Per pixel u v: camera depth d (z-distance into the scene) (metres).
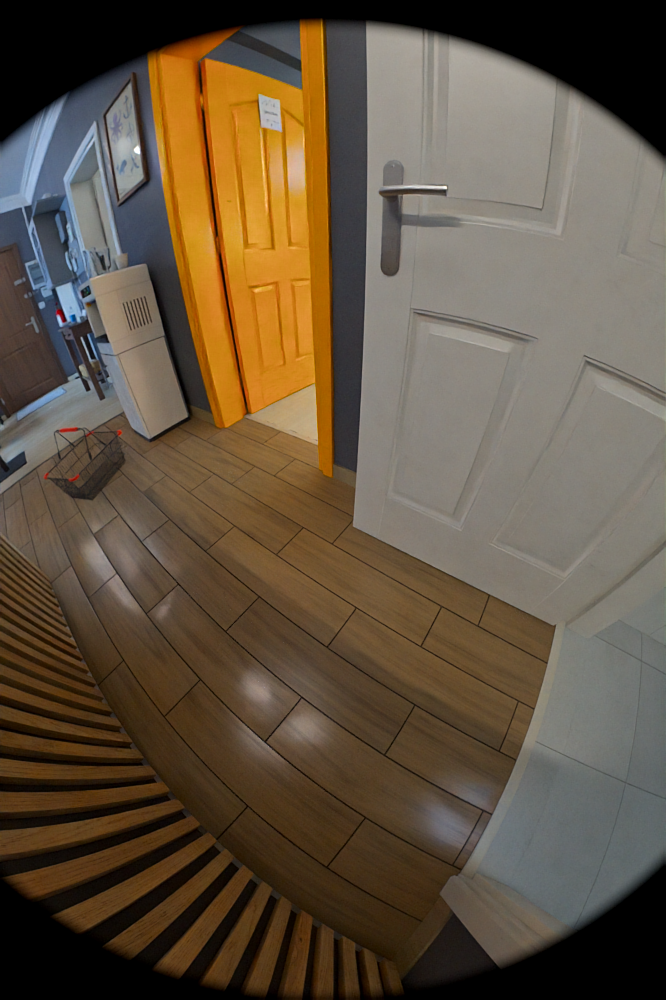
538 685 0.678
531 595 0.788
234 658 0.800
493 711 0.650
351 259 0.677
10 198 1.203
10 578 0.589
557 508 0.584
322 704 0.708
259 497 1.281
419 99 0.208
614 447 0.421
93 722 0.479
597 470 0.470
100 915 0.097
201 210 0.893
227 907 0.224
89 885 0.133
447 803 0.497
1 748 0.202
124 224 1.034
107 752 0.422
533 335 0.409
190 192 0.801
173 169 0.680
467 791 0.511
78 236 1.330
